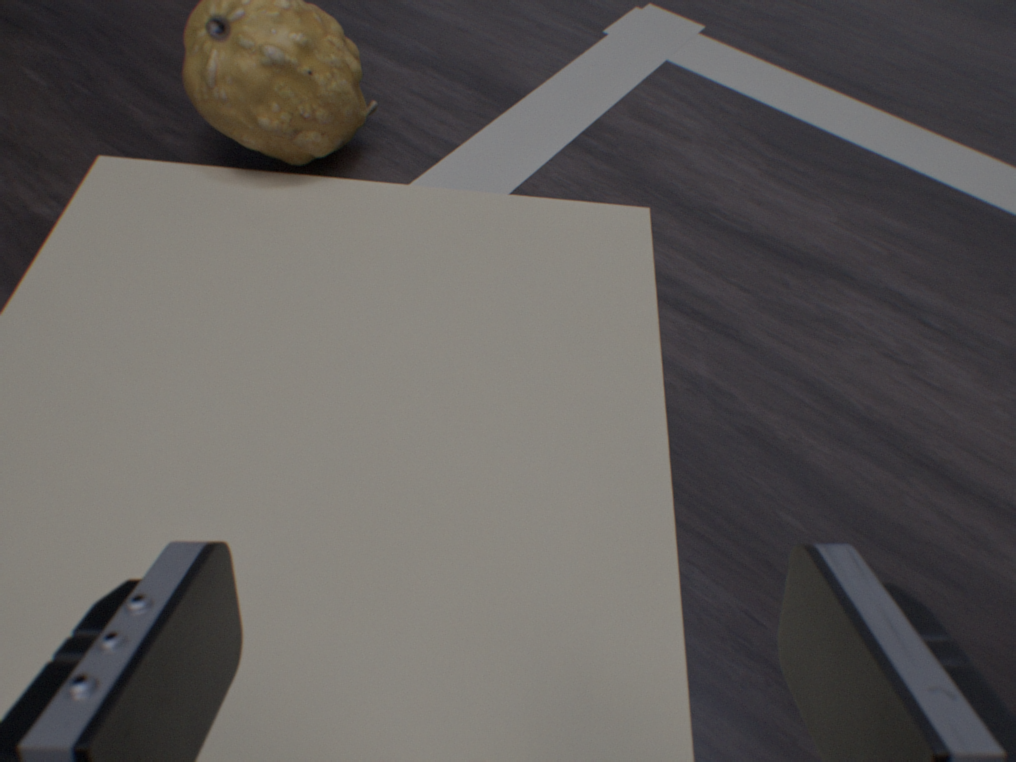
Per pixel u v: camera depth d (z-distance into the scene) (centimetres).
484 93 38.1
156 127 34.7
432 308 28.7
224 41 28.5
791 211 34.2
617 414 26.3
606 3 44.4
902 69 42.2
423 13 42.3
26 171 32.3
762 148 36.9
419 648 21.1
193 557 9.9
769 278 31.5
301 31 28.9
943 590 23.6
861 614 8.9
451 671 20.8
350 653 20.9
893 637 8.5
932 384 28.6
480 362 27.3
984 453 26.9
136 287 28.3
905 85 41.3
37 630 20.7
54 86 36.0
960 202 35.4
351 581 22.1
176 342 26.9
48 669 8.6
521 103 37.7
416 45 40.3
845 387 28.3
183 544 10.2
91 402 25.1
